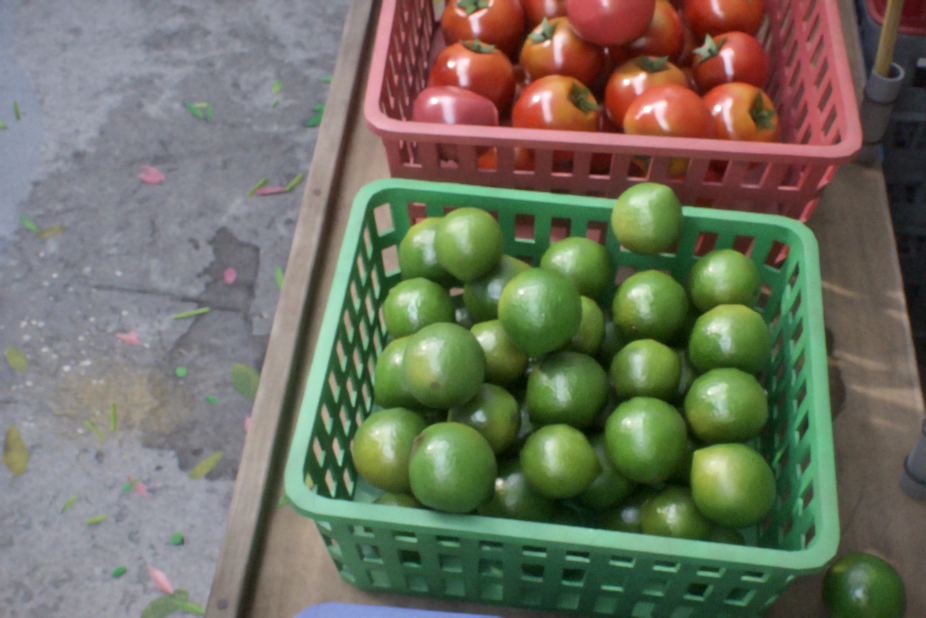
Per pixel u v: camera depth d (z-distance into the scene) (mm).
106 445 1270
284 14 1721
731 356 696
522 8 931
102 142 1553
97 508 1223
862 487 767
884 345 838
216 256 1435
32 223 1459
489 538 627
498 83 867
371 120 785
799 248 756
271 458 754
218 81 1630
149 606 1156
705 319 709
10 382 1318
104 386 1316
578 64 886
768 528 720
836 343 839
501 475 676
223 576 702
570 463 644
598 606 710
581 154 793
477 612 711
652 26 902
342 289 722
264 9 1727
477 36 909
